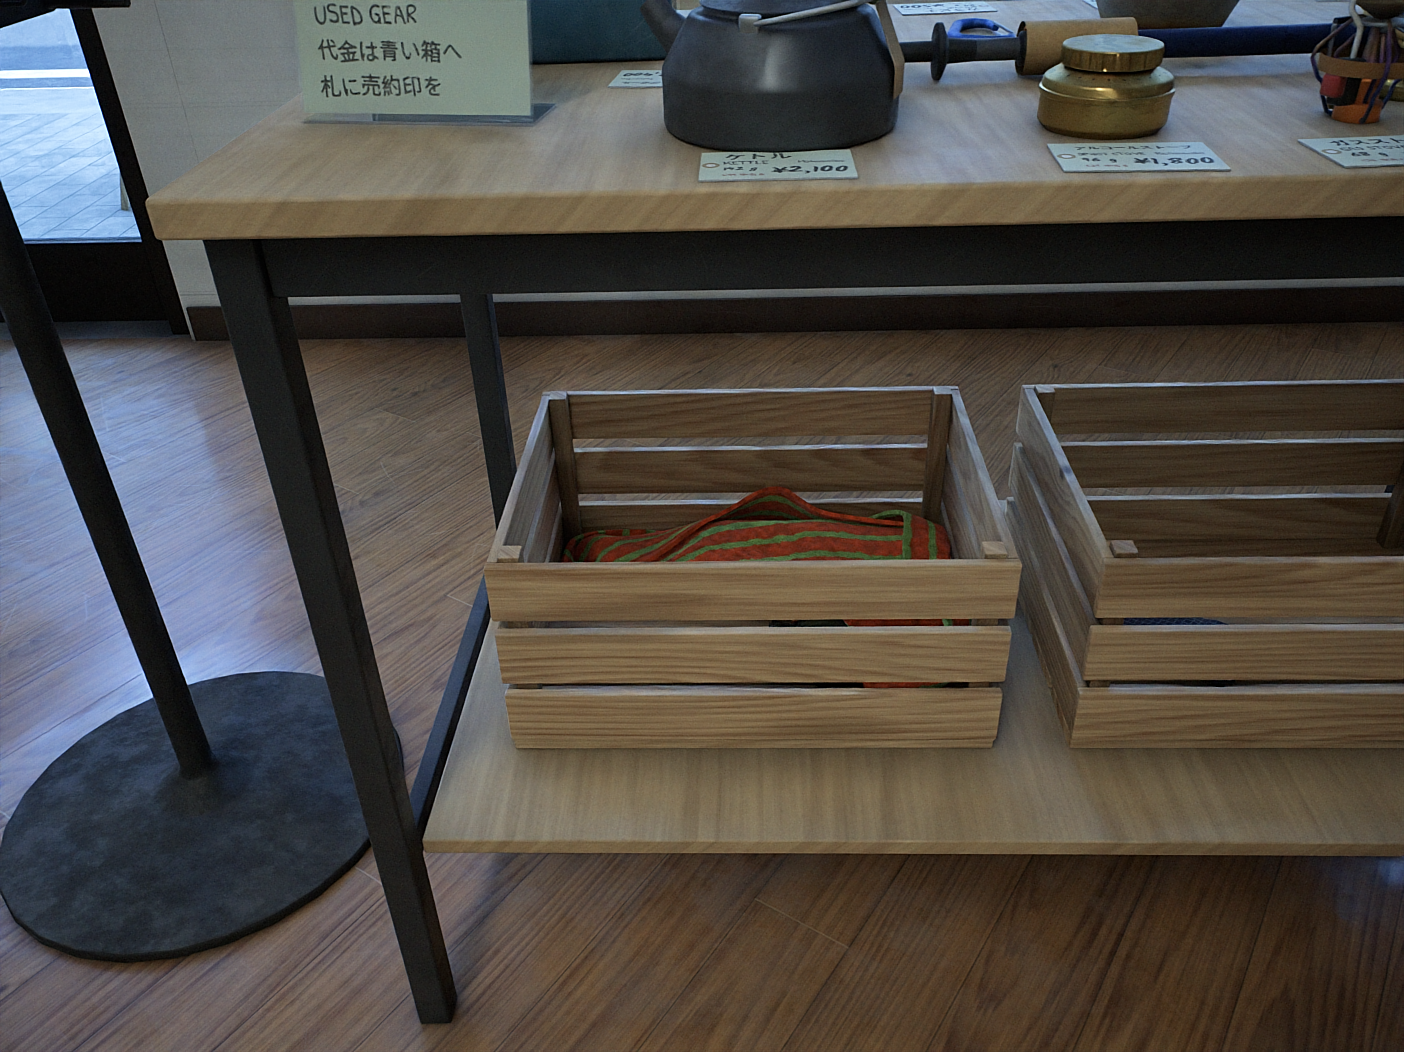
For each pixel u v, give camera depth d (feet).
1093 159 1.903
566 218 1.876
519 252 1.985
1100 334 7.045
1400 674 2.877
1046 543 3.266
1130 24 2.381
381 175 1.963
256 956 3.416
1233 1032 3.121
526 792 2.988
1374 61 2.017
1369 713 2.951
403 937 3.000
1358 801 2.882
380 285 2.025
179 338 7.408
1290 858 3.613
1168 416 3.557
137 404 6.605
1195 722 2.985
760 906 3.513
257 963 3.395
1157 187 1.822
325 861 3.657
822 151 1.995
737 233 1.955
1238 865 3.595
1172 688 2.952
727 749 3.100
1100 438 5.937
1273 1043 3.092
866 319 7.154
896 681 2.937
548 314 7.195
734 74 1.951
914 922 3.448
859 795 2.945
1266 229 1.927
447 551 5.222
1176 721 2.985
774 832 2.849
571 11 2.662
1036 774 2.990
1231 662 2.872
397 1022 3.217
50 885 3.602
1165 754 3.038
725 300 7.110
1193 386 3.500
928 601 2.793
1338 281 6.965
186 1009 3.274
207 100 6.561
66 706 4.395
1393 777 2.947
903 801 2.923
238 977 3.357
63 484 5.844
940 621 3.110
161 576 5.119
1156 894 3.510
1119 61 1.961
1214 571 2.721
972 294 7.056
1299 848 2.786
